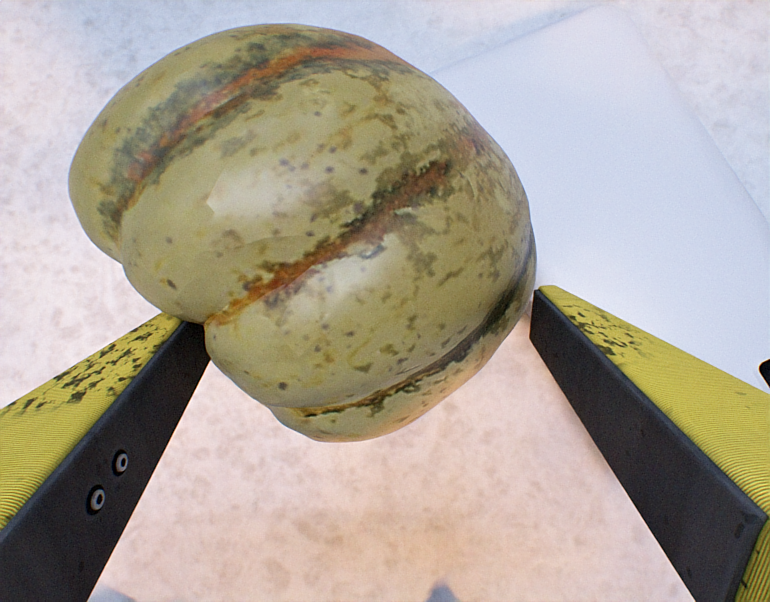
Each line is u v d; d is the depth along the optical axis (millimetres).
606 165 139
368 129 74
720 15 170
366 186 74
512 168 102
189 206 68
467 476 151
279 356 75
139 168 73
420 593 147
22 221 167
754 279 133
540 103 142
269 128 70
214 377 158
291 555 150
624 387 70
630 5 171
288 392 79
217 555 150
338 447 154
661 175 138
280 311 74
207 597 149
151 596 149
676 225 136
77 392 68
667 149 139
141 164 73
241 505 152
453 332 85
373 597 147
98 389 69
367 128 74
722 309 133
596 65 143
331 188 71
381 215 76
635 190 138
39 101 172
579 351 84
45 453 56
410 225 77
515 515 150
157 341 84
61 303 162
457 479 151
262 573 149
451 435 153
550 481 151
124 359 77
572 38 144
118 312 161
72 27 176
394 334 78
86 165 75
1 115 172
